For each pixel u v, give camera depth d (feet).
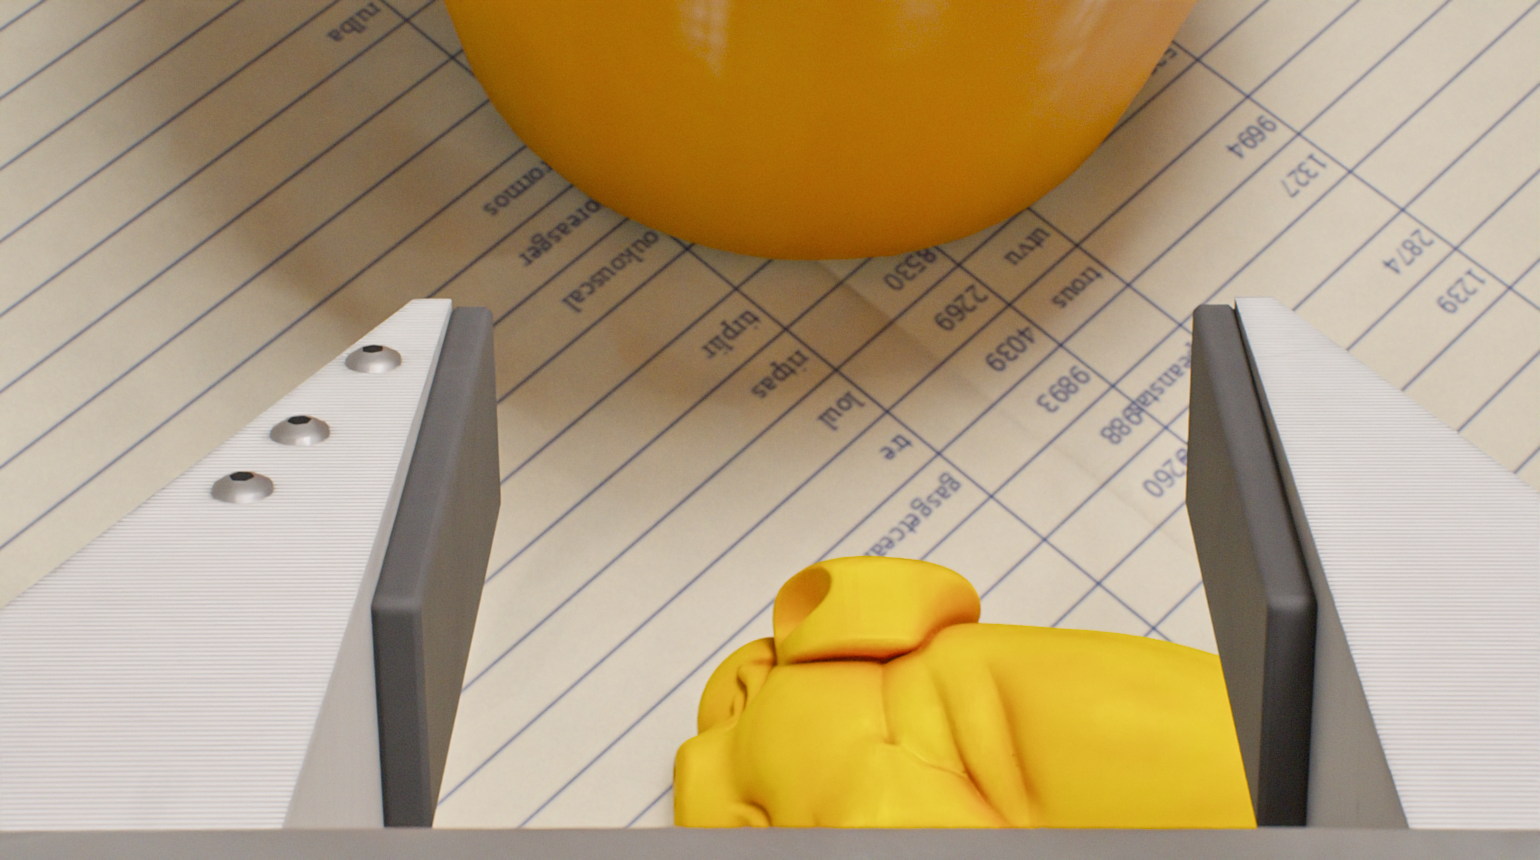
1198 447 0.540
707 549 1.281
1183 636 1.273
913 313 1.345
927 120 1.235
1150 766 1.089
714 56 1.198
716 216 1.315
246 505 0.471
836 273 1.353
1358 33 1.436
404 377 0.517
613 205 1.346
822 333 1.337
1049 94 1.250
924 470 1.306
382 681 0.459
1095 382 1.333
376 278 1.338
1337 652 0.436
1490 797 0.388
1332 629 0.440
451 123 1.381
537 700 1.242
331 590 0.444
